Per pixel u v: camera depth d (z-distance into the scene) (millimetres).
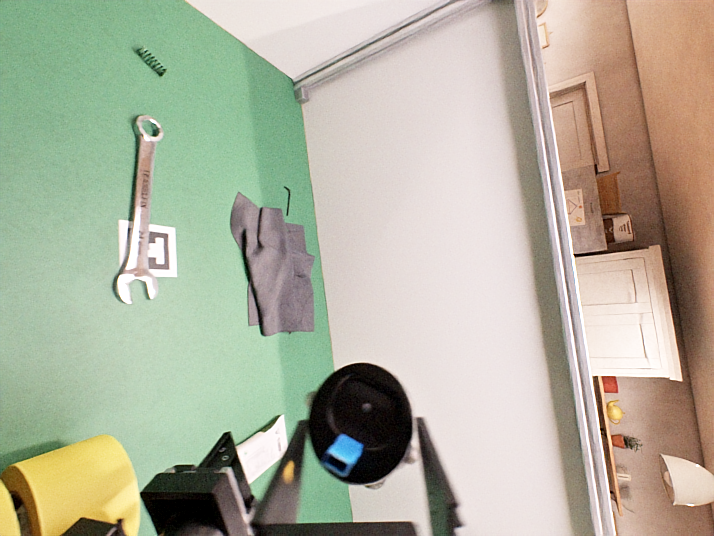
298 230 798
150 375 465
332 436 186
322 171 860
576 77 3239
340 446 171
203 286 557
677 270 2805
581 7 3227
